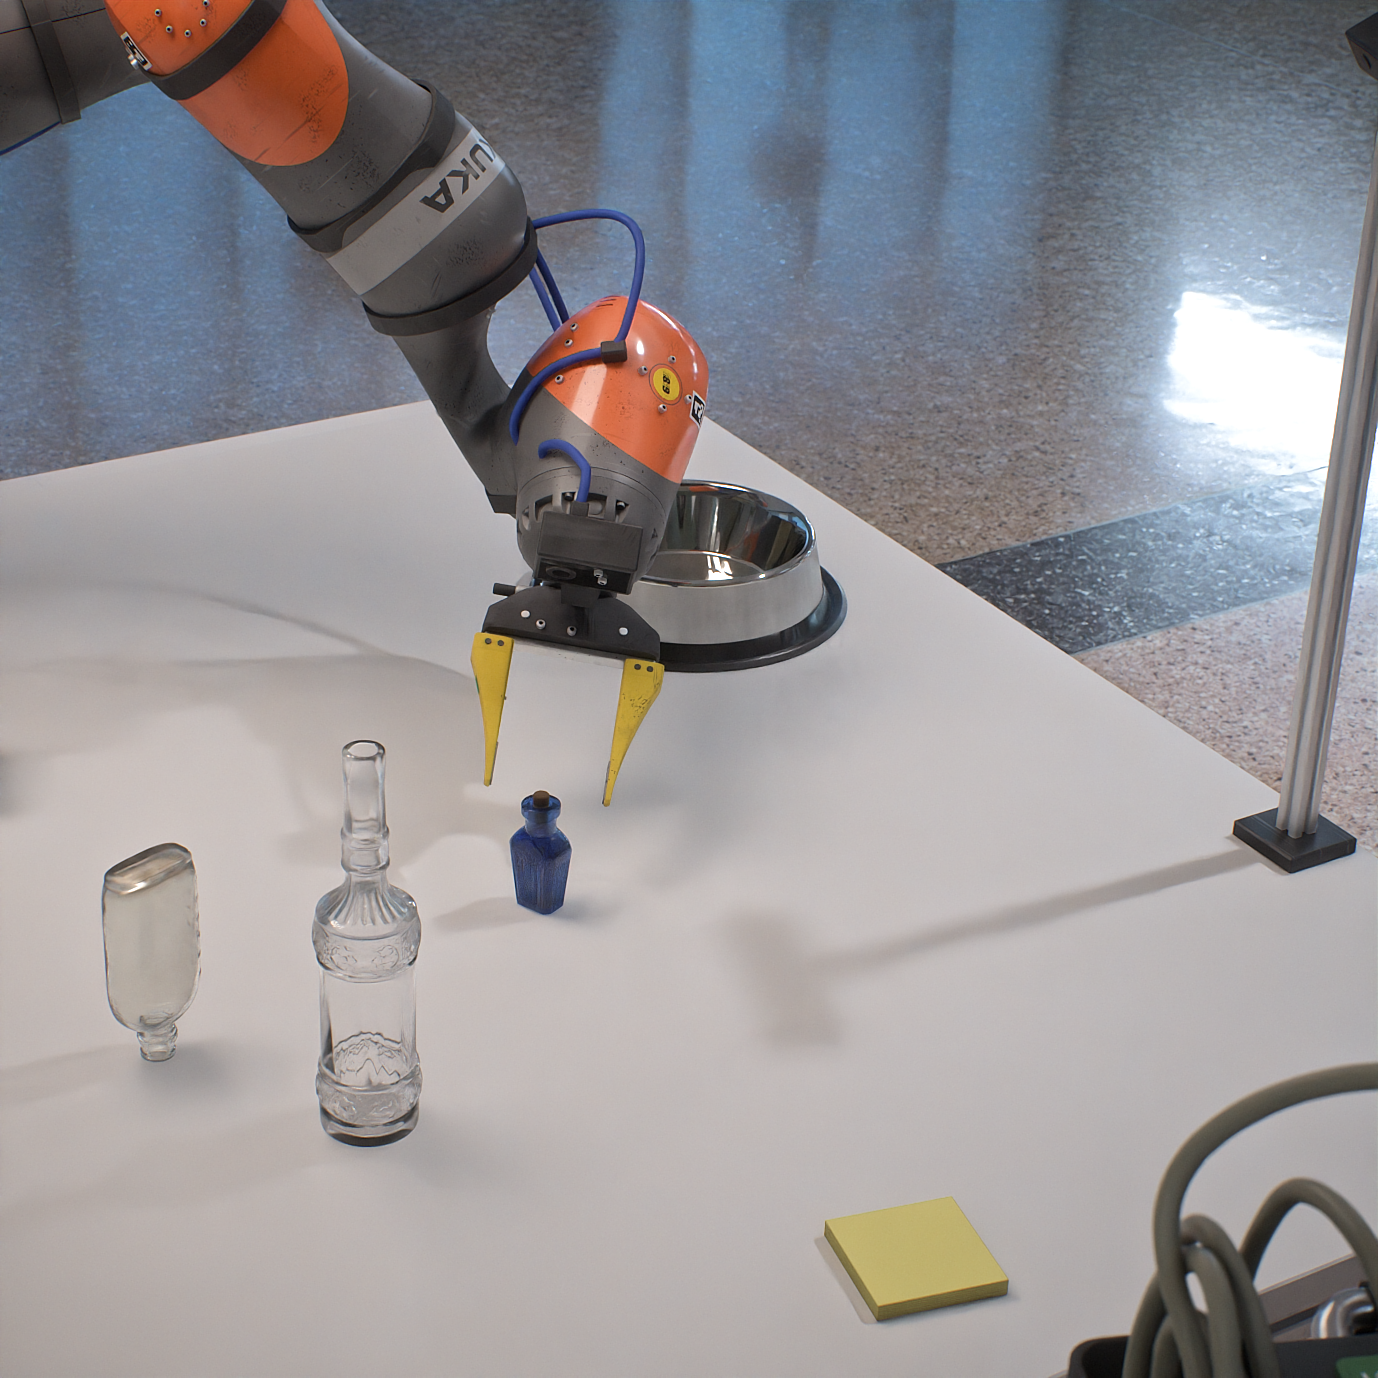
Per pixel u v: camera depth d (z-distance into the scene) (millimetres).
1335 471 1920
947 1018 1847
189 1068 1772
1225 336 4923
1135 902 1976
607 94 6003
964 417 4575
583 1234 1647
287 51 1931
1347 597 1958
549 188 5470
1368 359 1874
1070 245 5295
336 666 2232
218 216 5268
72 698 2173
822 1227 1660
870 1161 1715
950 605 2361
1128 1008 1864
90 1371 1534
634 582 2071
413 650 2259
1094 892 1985
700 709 2193
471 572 2383
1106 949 1924
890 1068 1798
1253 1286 776
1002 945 1924
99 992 1839
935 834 2045
